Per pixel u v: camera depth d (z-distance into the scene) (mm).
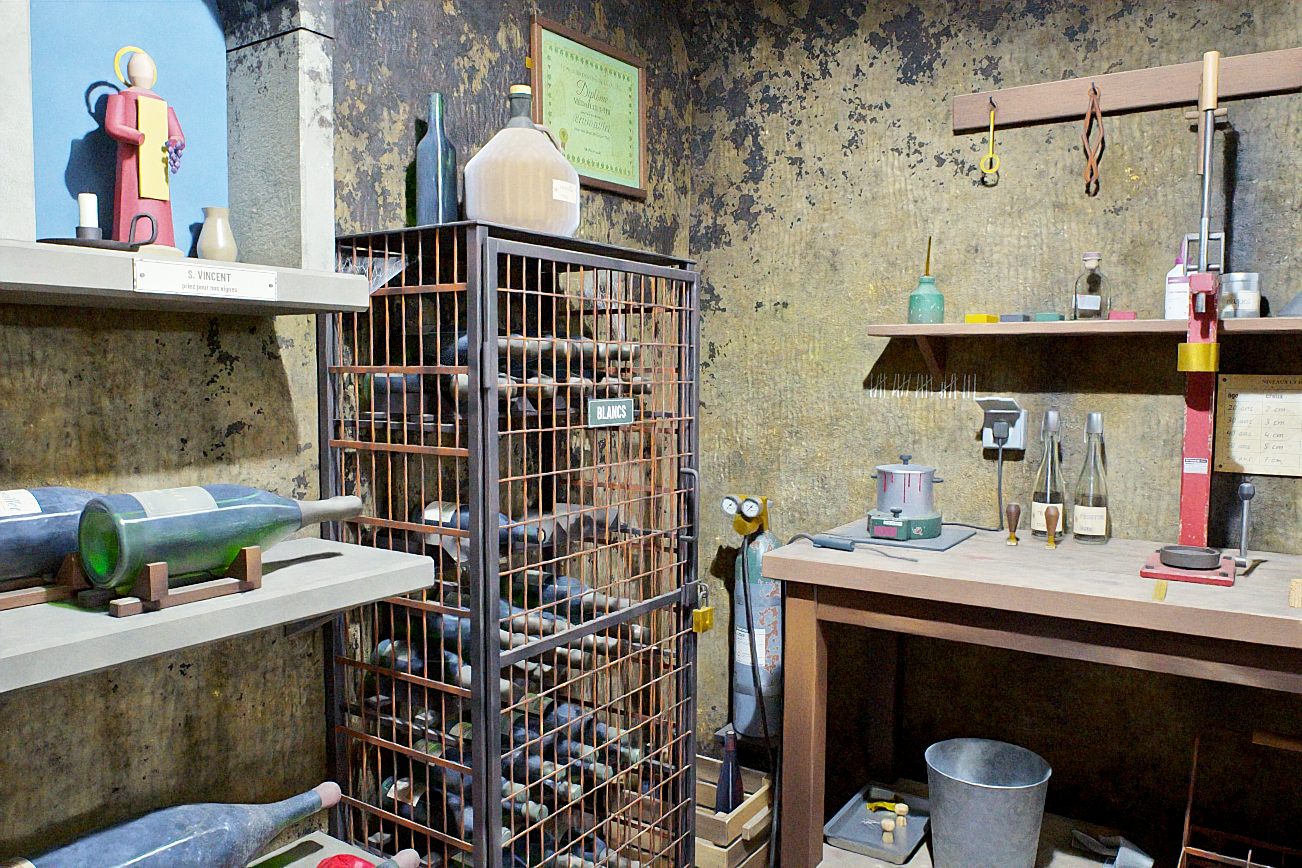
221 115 1483
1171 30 2034
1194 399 1797
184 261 1199
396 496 1853
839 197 2479
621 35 2405
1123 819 2186
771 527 2643
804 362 2560
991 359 2289
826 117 2484
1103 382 2152
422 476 1554
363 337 1772
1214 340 1775
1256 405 1982
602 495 2433
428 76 1877
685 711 2043
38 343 1304
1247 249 1981
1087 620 1618
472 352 1472
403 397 1568
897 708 2399
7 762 1291
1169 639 1580
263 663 1621
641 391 1825
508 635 1683
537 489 2211
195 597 1201
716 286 2693
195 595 1201
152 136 1277
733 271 2661
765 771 2701
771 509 2639
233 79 1476
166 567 1149
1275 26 1927
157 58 1392
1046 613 1654
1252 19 1949
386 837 1729
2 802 1287
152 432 1445
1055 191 2187
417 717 1628
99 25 1320
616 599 1937
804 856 1975
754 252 2622
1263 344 1976
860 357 2472
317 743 1720
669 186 2633
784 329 2586
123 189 1268
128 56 1357
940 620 1794
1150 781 2150
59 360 1328
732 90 2628
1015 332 2053
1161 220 2067
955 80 2299
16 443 1287
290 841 1680
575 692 2375
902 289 2402
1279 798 2009
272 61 1420
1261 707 2019
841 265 2488
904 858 2007
